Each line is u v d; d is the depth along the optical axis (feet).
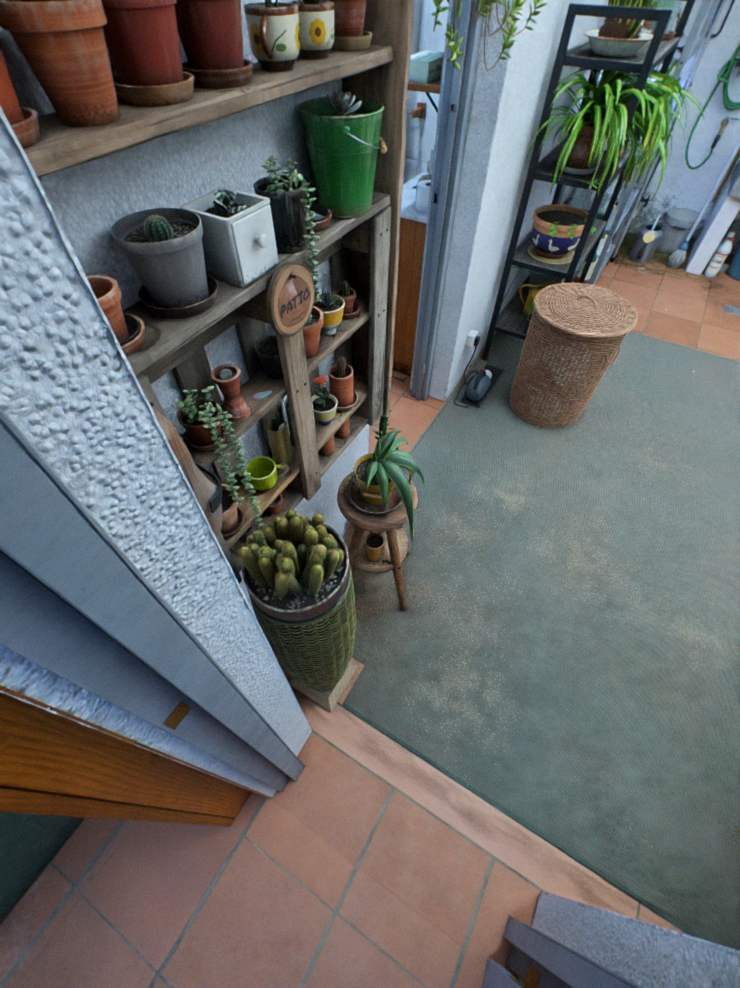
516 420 7.912
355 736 4.824
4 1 1.198
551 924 3.602
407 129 7.489
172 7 1.486
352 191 2.610
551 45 5.531
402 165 2.864
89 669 1.312
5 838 3.508
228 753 2.653
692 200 11.733
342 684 5.070
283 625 3.004
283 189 2.356
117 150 1.464
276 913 3.956
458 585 5.922
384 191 2.996
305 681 4.119
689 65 8.637
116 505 1.224
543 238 7.172
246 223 2.031
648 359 9.055
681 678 5.203
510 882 4.093
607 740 4.801
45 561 0.955
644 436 7.680
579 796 4.490
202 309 2.039
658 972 2.291
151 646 1.417
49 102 1.548
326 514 5.399
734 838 4.290
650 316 10.085
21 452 0.818
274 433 3.237
